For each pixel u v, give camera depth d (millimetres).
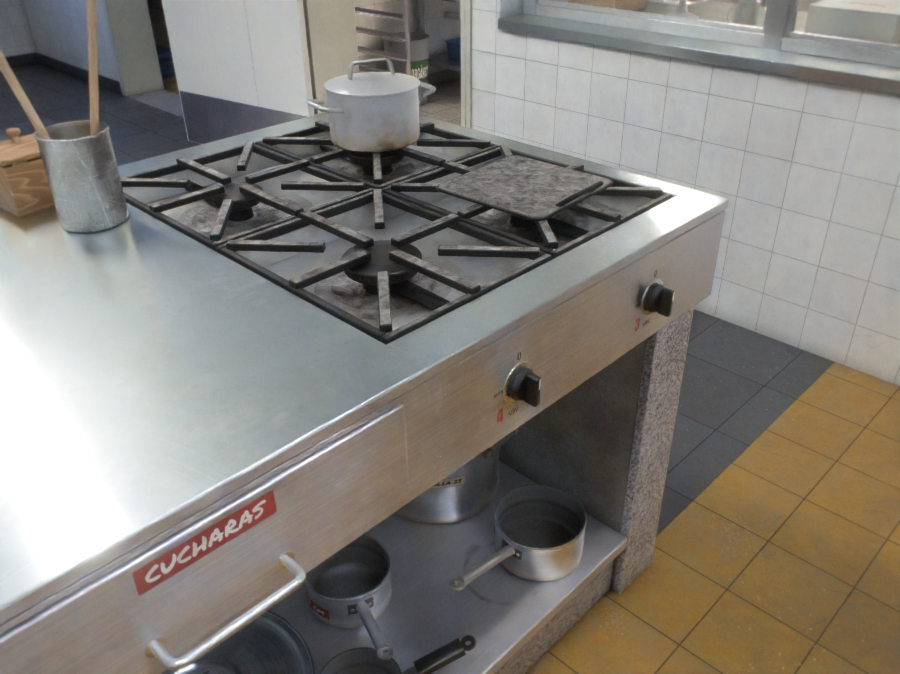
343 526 899
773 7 2384
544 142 3033
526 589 1539
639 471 1568
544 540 1643
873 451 2156
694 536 1896
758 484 2049
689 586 1767
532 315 1030
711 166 2581
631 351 1460
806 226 2433
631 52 2629
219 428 818
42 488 743
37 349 954
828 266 2432
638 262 1193
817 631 1661
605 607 1721
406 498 976
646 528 1714
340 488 872
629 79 2672
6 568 659
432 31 5451
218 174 1440
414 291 1142
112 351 948
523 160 1471
